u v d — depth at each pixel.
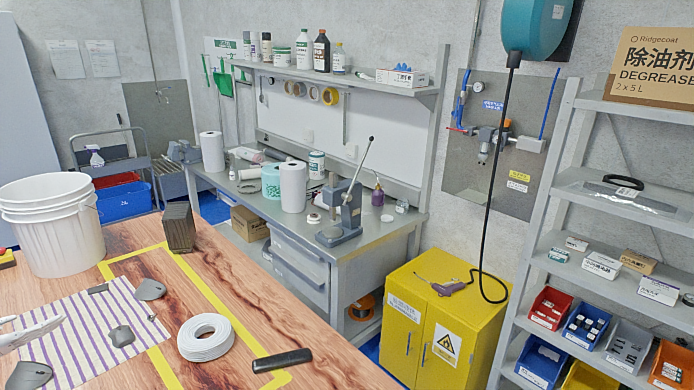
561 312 1.493
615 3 1.247
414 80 1.696
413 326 1.784
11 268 1.555
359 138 2.279
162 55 3.730
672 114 0.963
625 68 1.034
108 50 3.401
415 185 2.057
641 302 1.140
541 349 1.661
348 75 2.103
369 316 2.201
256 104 3.046
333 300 1.783
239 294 1.452
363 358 1.190
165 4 3.607
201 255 1.687
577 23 1.322
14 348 0.825
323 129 2.508
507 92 1.282
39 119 2.879
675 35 0.945
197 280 1.522
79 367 1.122
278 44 2.655
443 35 1.724
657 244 1.332
